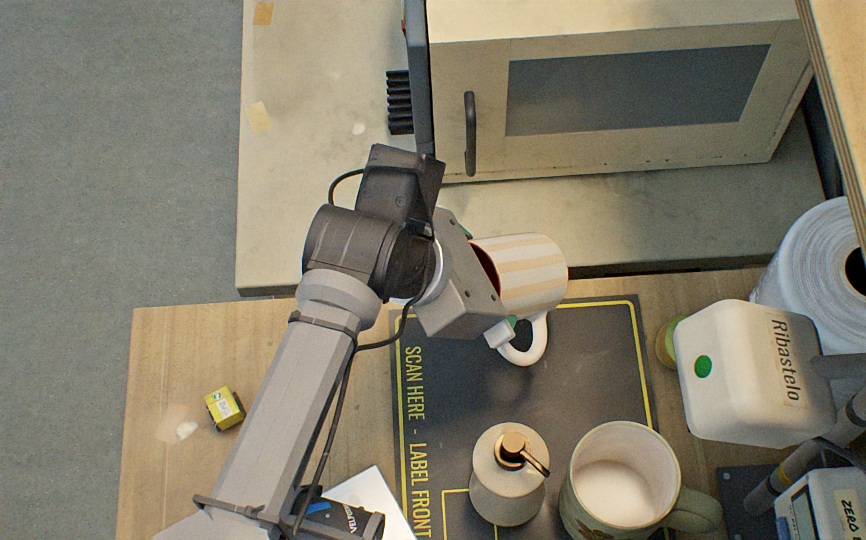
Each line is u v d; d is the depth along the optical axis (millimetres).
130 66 2220
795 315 623
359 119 1242
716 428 589
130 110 2170
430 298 783
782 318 611
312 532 787
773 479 875
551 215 1177
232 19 2267
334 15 1312
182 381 1050
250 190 1203
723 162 1180
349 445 1016
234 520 561
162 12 2282
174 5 2289
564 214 1177
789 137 1212
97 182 2096
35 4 2303
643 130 1108
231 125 2146
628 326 1059
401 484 995
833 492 711
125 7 2291
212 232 2038
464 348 1054
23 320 1968
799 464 811
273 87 1266
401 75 1169
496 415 1022
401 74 1167
